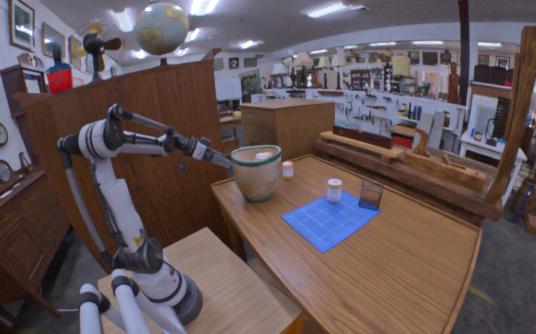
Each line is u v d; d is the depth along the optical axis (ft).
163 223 2.962
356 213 2.133
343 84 23.665
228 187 2.923
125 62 18.999
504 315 1.620
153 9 1.937
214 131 3.059
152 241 1.060
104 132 0.749
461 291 0.903
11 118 2.679
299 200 2.508
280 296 1.433
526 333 1.111
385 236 1.731
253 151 2.707
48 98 1.371
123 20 8.184
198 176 3.127
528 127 5.563
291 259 1.618
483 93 5.024
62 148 0.614
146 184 2.635
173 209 3.014
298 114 3.900
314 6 12.222
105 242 2.357
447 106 6.587
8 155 2.527
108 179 0.883
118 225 0.857
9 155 2.568
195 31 15.565
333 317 1.049
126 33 10.703
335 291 1.257
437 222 1.743
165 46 2.395
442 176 2.136
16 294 1.234
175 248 1.956
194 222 3.312
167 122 2.582
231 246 3.959
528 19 4.671
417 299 1.014
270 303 1.368
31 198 2.269
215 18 13.222
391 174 2.679
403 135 8.639
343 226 1.955
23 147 3.228
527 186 3.426
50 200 3.057
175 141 1.913
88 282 2.997
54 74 1.489
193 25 13.766
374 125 10.589
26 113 1.202
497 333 1.424
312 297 1.232
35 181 2.582
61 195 1.771
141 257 0.925
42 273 1.958
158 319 0.571
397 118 8.479
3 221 1.362
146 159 2.542
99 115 1.930
